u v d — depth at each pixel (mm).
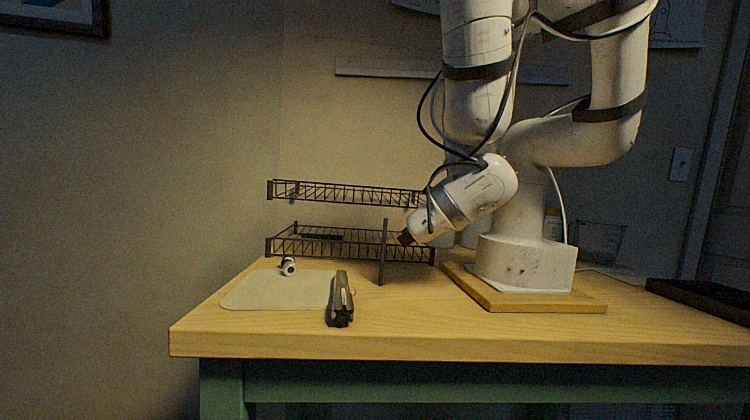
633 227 901
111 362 804
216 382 301
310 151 779
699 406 921
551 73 810
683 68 847
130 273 778
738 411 839
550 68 808
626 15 263
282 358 284
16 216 733
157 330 805
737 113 873
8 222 733
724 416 866
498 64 282
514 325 333
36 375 790
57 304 771
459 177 347
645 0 263
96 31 680
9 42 682
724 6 834
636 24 263
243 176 772
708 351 331
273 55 739
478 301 390
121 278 777
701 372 364
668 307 434
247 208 784
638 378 357
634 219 897
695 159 890
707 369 365
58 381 798
